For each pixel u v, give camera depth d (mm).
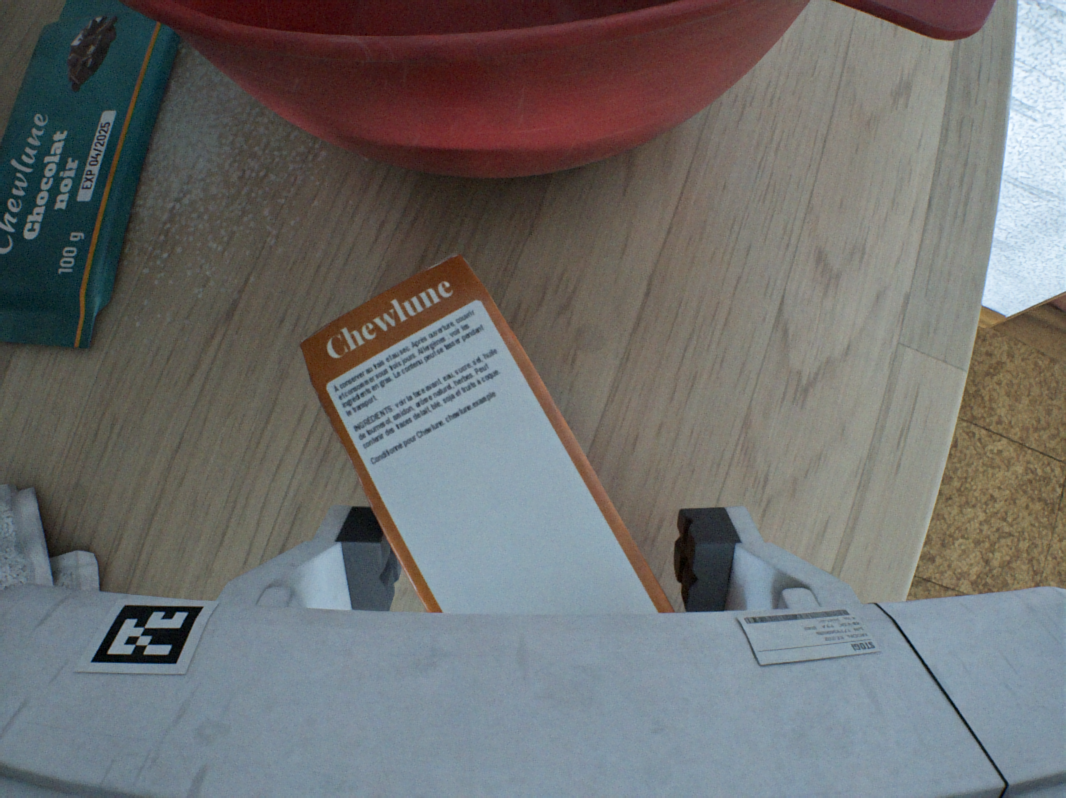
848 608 95
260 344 225
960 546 1063
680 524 144
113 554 215
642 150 230
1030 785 63
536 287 224
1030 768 64
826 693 79
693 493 212
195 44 123
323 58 100
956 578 1055
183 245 232
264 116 238
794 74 233
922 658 83
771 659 85
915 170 226
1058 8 477
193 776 67
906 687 79
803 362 217
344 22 230
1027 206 764
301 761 70
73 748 68
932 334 216
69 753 67
